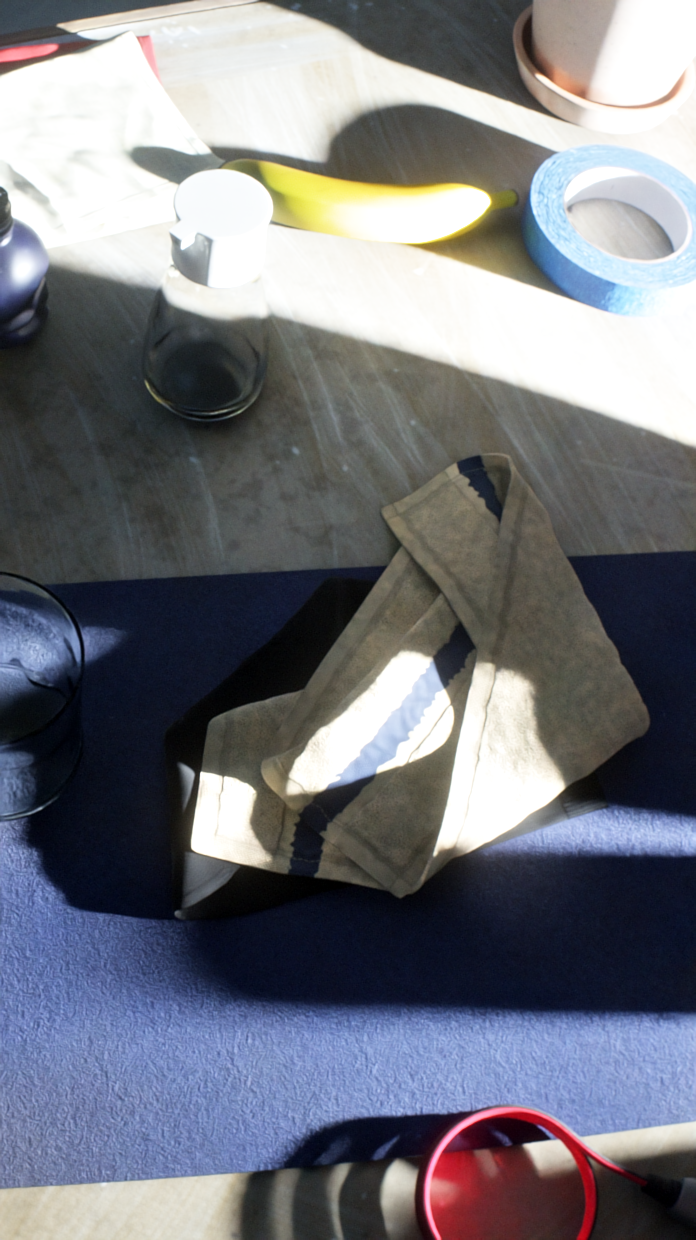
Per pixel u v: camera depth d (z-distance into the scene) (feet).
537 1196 1.916
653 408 2.520
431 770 2.139
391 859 2.104
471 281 2.657
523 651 2.214
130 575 2.380
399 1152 1.945
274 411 2.524
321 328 2.608
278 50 2.962
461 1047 2.009
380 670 2.186
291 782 2.146
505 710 2.170
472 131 2.845
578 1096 1.970
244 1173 1.947
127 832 2.171
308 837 2.144
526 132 2.845
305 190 2.637
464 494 2.370
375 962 2.070
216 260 2.164
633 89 2.730
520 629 2.230
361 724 2.138
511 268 2.672
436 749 2.145
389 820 2.121
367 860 2.104
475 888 2.117
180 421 2.517
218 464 2.475
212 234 2.118
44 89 2.848
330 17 3.013
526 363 2.567
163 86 2.911
